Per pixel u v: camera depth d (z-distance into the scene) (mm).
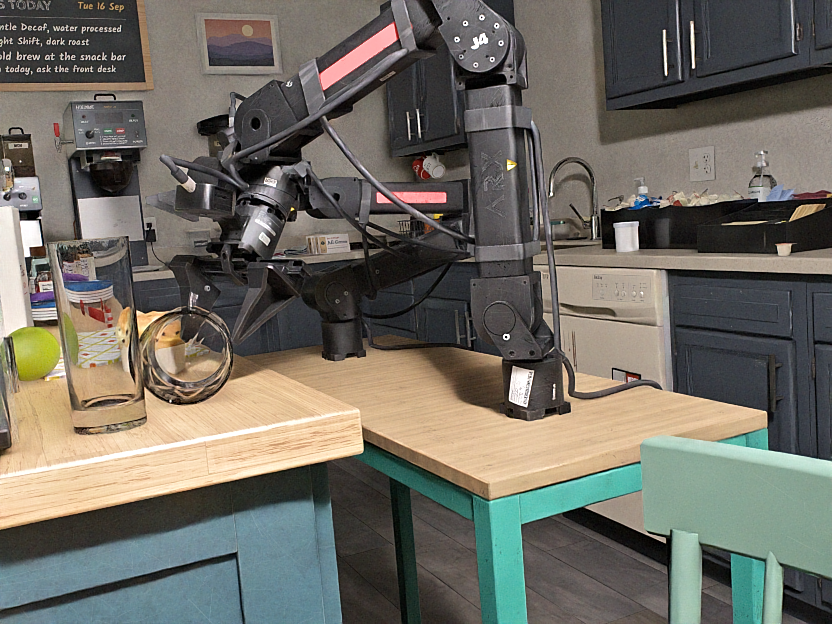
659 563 2536
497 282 848
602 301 2482
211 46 4356
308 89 885
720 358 2158
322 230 4704
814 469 537
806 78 2551
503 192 840
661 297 2313
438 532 2920
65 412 813
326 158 4687
